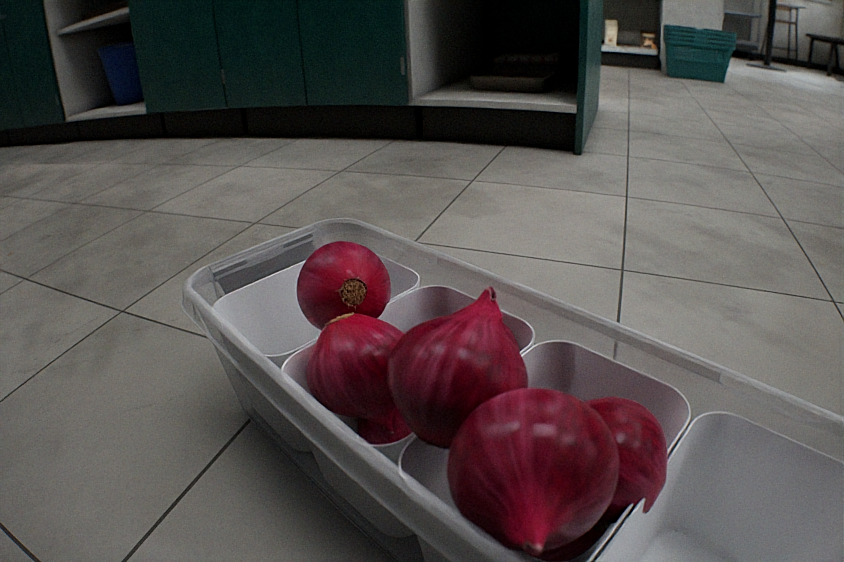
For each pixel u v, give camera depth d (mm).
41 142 1966
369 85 1218
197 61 1361
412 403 224
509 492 169
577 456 172
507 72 1437
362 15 1133
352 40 1173
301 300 358
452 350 222
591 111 1339
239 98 1373
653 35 3009
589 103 1230
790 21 4704
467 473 181
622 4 3230
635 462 210
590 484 171
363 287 349
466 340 225
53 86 1659
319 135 1419
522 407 185
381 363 293
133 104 1748
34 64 1647
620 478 208
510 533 164
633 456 211
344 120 1367
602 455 176
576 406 188
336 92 1258
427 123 1287
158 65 1420
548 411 182
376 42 1156
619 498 208
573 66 1643
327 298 346
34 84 1702
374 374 290
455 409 216
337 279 345
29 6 1510
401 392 228
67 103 1723
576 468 170
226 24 1268
